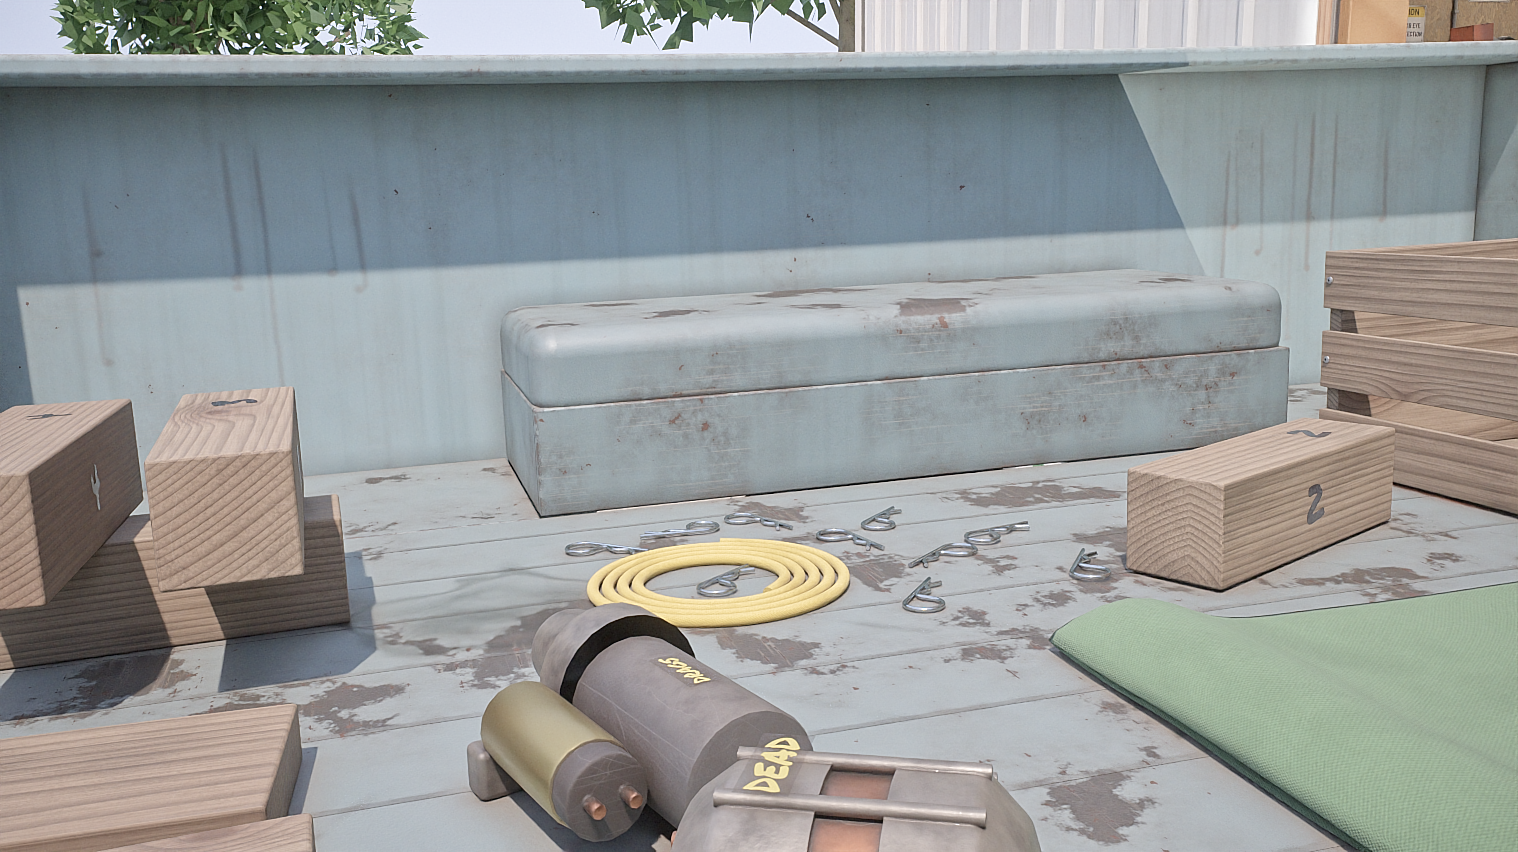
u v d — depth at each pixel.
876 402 1.481
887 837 0.444
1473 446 1.298
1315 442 1.194
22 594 0.848
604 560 1.227
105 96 1.513
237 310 1.588
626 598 1.095
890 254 1.816
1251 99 1.939
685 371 1.412
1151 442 1.593
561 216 1.680
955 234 1.839
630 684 0.731
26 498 0.840
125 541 1.013
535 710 0.721
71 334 1.542
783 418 1.453
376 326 1.637
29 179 1.505
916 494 1.434
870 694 0.891
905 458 1.503
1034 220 1.871
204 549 0.876
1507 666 0.896
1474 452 1.298
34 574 0.848
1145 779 0.756
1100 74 1.863
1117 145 1.889
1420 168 2.042
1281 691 0.771
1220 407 1.613
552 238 1.681
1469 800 0.645
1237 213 1.964
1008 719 0.843
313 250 1.602
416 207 1.627
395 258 1.630
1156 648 0.868
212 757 0.741
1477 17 6.860
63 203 1.518
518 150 1.651
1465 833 0.627
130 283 1.551
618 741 0.691
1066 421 1.555
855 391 1.472
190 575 0.876
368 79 1.505
